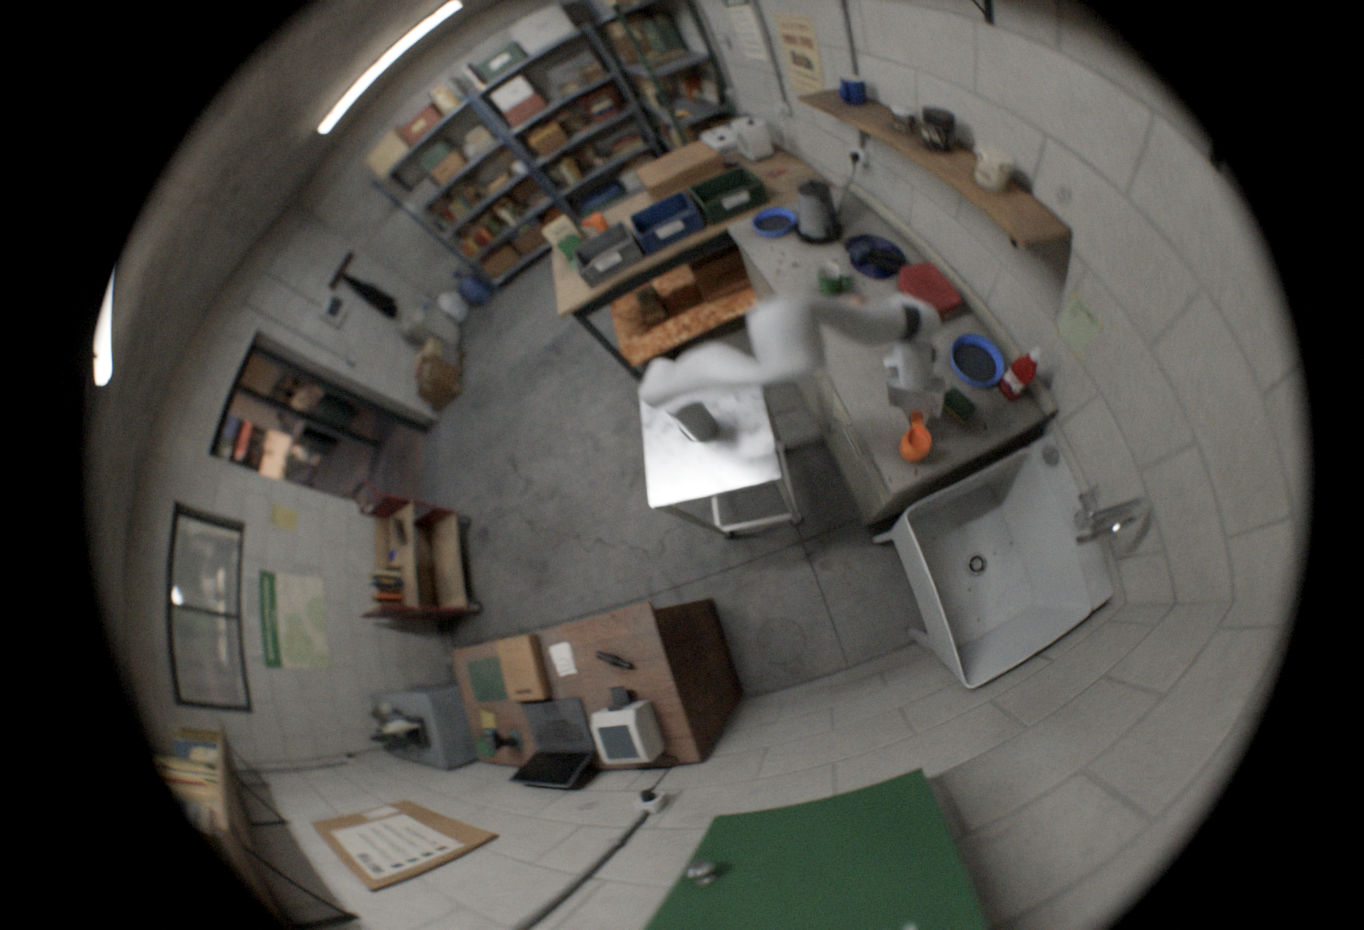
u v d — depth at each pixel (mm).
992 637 880
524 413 2708
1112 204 238
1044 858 121
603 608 2030
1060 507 711
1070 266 451
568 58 1571
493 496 2590
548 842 558
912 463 873
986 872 167
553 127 2057
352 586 1767
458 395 3181
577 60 1617
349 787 671
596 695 1136
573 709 1131
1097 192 256
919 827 245
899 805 309
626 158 2562
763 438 1006
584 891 364
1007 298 738
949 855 173
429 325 2974
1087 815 128
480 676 1323
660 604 1925
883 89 603
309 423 2713
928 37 302
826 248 1145
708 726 1146
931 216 861
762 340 424
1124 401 443
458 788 894
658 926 188
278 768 521
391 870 268
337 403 3943
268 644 968
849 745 778
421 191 2044
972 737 522
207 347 787
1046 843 142
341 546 1791
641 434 2262
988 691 670
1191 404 235
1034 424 771
